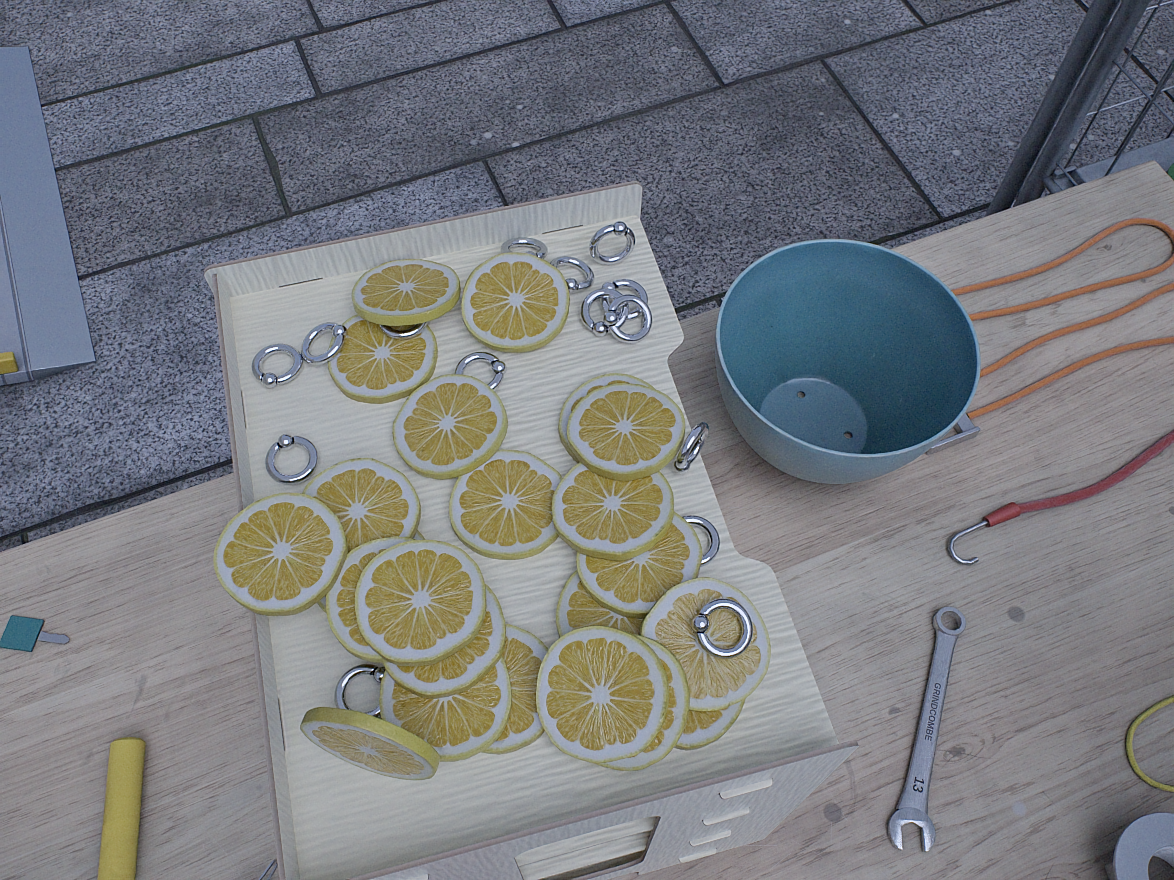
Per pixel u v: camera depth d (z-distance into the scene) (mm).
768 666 465
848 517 782
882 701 713
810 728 465
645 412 527
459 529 507
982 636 736
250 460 532
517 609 493
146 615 745
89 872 661
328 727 418
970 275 894
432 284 568
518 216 588
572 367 560
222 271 564
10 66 2229
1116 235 916
